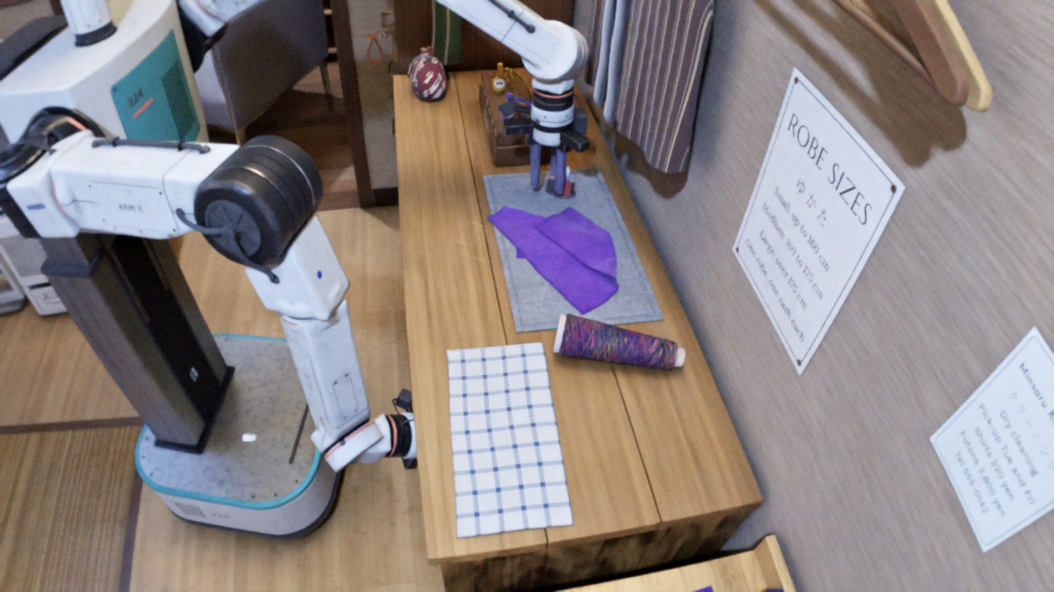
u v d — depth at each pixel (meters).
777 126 0.647
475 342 0.887
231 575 1.475
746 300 0.770
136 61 0.771
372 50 1.981
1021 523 0.358
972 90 0.331
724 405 0.833
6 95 0.670
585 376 0.857
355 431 0.836
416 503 1.654
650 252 1.028
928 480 0.463
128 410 1.777
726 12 0.717
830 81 0.545
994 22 0.342
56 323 1.986
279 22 2.302
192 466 1.400
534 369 0.859
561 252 0.998
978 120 0.376
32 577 1.385
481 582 0.781
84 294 1.019
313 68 2.669
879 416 0.529
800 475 0.671
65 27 0.823
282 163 0.585
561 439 0.790
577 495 0.739
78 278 0.987
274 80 2.400
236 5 0.908
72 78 0.681
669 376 0.862
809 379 0.643
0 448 1.632
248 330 2.018
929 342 0.458
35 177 0.598
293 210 0.587
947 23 0.339
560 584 0.847
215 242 0.595
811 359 0.637
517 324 0.910
